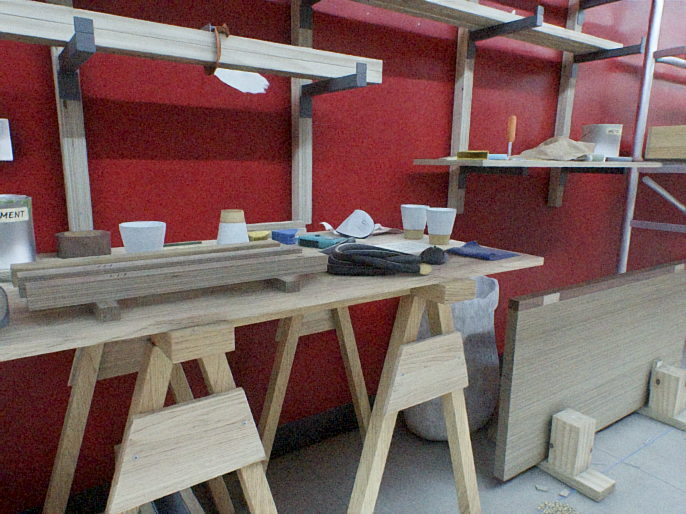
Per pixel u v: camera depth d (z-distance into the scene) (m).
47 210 1.147
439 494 1.476
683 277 1.970
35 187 1.126
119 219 1.237
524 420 1.492
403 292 1.001
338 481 1.525
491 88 1.922
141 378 0.742
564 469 1.536
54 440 1.242
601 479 1.507
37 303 0.635
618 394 1.823
